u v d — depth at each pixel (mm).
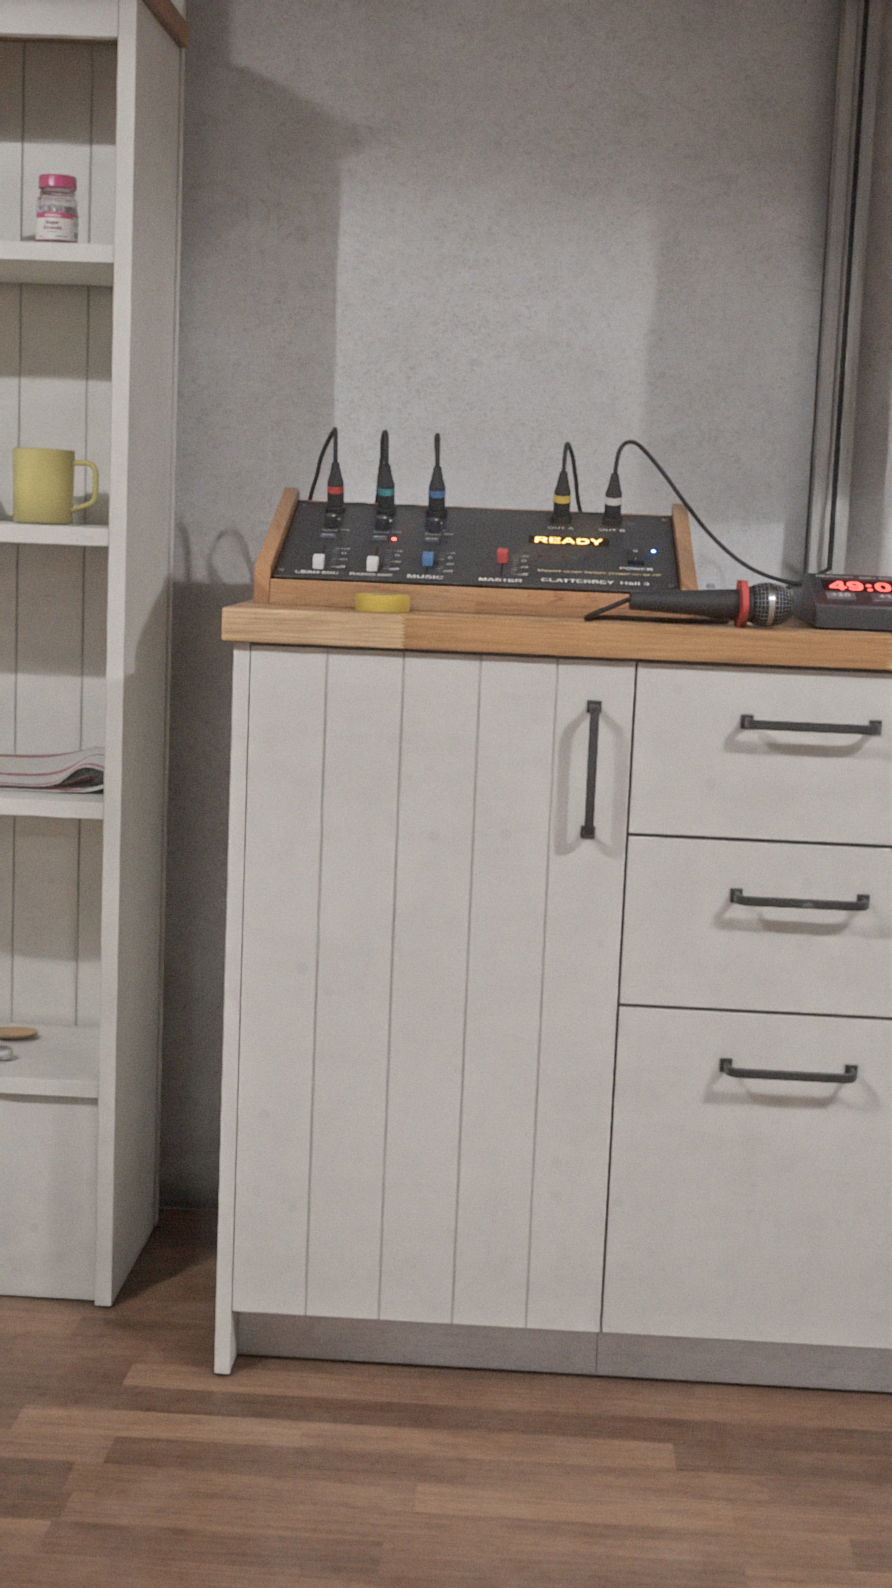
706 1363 2495
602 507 2894
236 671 2347
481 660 2333
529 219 2846
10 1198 2660
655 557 2524
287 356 2884
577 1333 2498
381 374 2878
